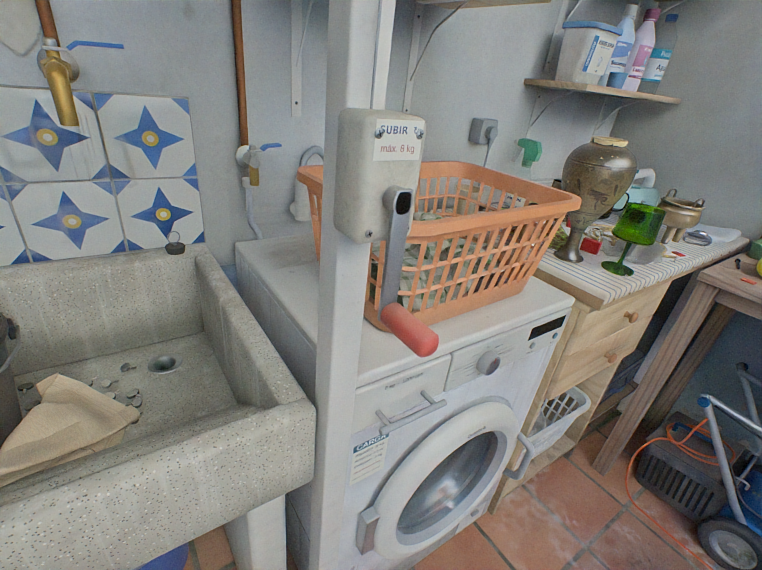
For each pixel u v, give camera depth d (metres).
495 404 0.862
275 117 0.881
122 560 0.439
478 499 1.029
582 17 1.270
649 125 1.556
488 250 0.672
